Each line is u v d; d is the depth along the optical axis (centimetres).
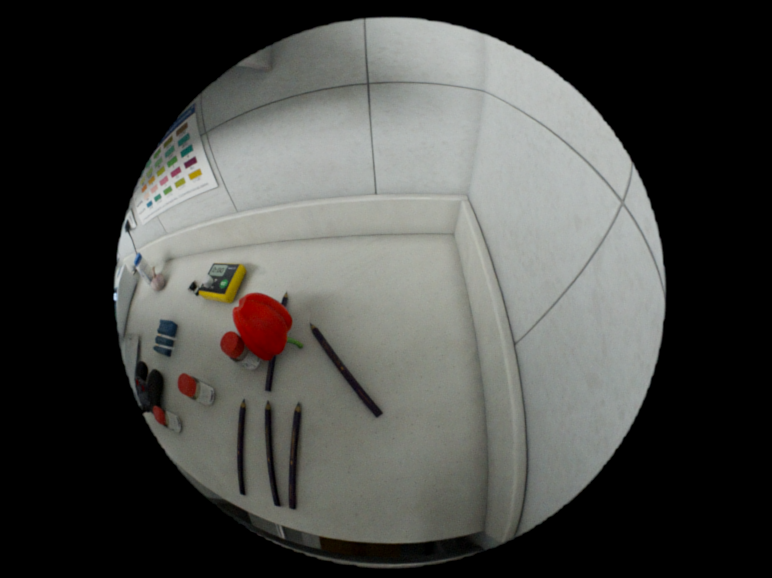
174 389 29.5
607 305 10.9
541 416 17.9
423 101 26.9
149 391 23.0
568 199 14.3
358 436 28.4
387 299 40.1
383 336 36.5
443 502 22.3
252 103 23.5
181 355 33.8
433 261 44.2
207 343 35.6
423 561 14.5
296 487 23.4
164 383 29.7
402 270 43.3
